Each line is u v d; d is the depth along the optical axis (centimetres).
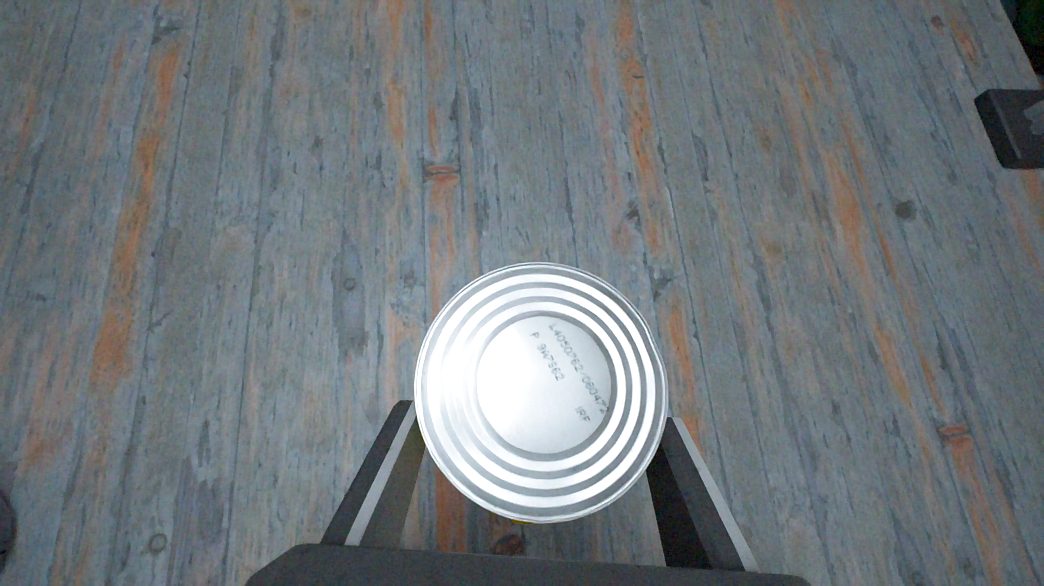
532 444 12.5
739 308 25.8
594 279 14.3
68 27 25.7
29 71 24.7
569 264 25.3
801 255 27.4
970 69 34.0
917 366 26.1
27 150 23.4
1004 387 26.4
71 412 20.2
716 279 26.2
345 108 26.4
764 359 25.1
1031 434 25.8
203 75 25.9
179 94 25.4
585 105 28.6
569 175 27.0
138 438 20.2
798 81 31.5
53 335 21.0
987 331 27.4
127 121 24.5
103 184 23.4
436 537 20.5
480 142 26.9
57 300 21.5
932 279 28.0
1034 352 27.4
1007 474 24.9
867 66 32.7
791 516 22.8
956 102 32.8
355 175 25.3
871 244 28.2
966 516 23.9
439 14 29.3
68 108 24.3
